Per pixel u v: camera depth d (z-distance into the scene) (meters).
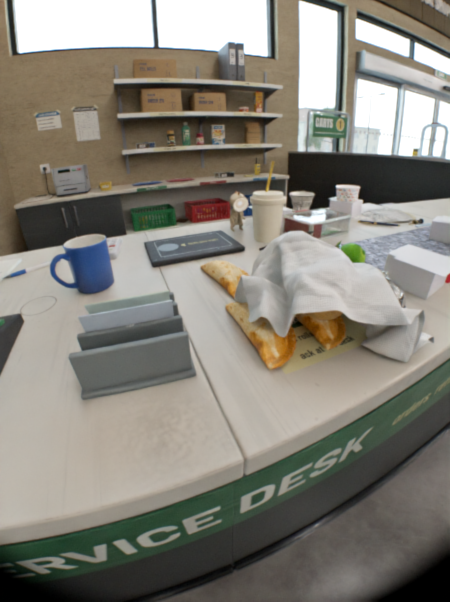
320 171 2.531
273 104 2.664
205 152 2.502
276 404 0.246
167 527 0.266
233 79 2.168
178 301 0.434
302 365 0.290
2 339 0.302
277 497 0.349
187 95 2.341
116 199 2.085
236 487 0.275
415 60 3.151
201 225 0.864
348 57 2.728
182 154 2.549
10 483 0.168
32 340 0.344
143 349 0.256
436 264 0.389
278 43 2.411
